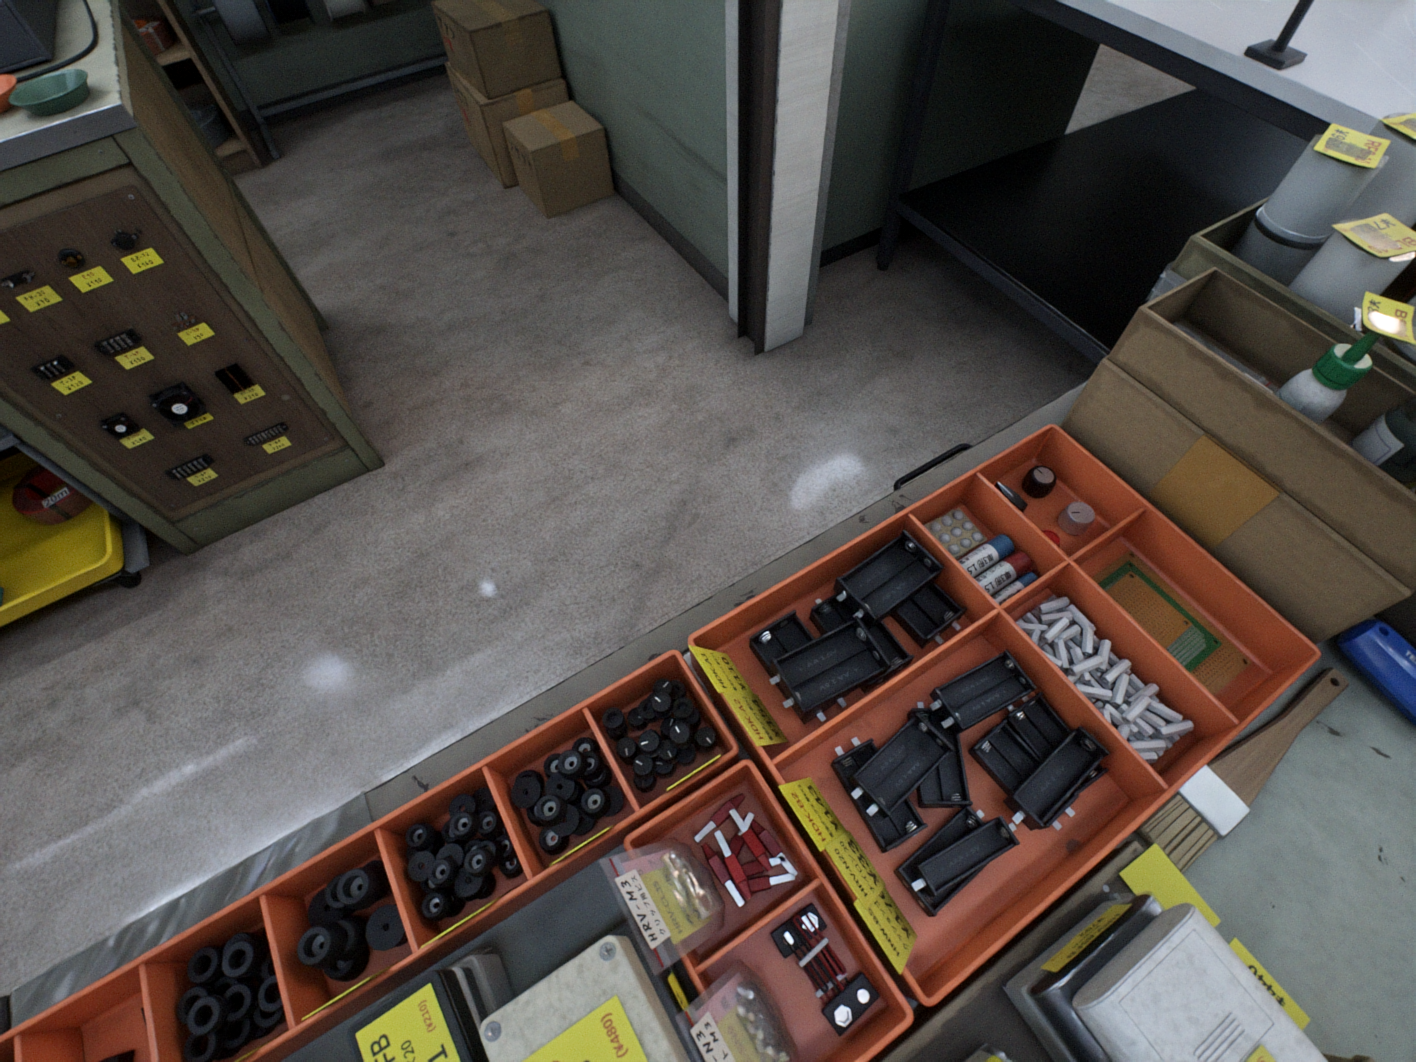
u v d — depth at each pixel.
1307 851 0.325
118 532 1.221
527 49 1.816
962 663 0.384
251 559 1.319
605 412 1.516
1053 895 0.285
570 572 1.285
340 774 1.081
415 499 1.392
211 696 1.159
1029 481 0.441
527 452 1.456
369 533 1.347
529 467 1.432
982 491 0.421
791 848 0.329
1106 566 0.417
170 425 1.123
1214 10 0.953
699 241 1.698
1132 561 0.415
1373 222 0.341
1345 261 0.337
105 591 1.285
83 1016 0.286
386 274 1.832
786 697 0.370
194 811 1.050
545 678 1.167
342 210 2.025
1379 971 0.295
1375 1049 0.278
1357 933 0.304
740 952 0.308
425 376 1.598
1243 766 0.341
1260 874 0.320
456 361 1.624
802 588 0.397
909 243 1.849
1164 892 0.290
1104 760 0.343
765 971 0.303
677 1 1.267
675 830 0.338
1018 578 0.405
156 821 1.042
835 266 1.797
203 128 2.055
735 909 0.318
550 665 1.180
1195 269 0.395
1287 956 0.300
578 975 0.220
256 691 1.163
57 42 0.917
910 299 1.713
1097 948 0.244
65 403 1.001
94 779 1.080
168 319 1.001
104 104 0.782
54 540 1.220
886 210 1.648
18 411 0.965
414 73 2.503
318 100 2.381
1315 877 0.318
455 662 1.187
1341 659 0.381
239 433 1.206
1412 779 0.342
